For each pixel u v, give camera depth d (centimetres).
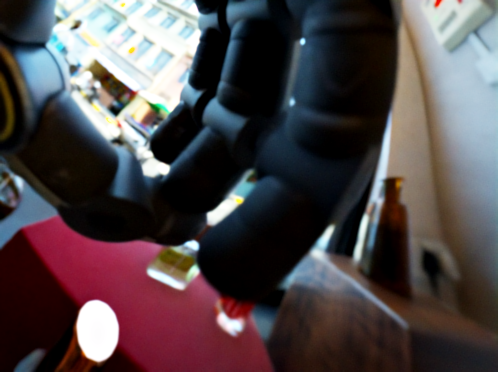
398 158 17.5
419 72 38.1
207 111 5.5
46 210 9.4
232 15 6.4
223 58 7.3
